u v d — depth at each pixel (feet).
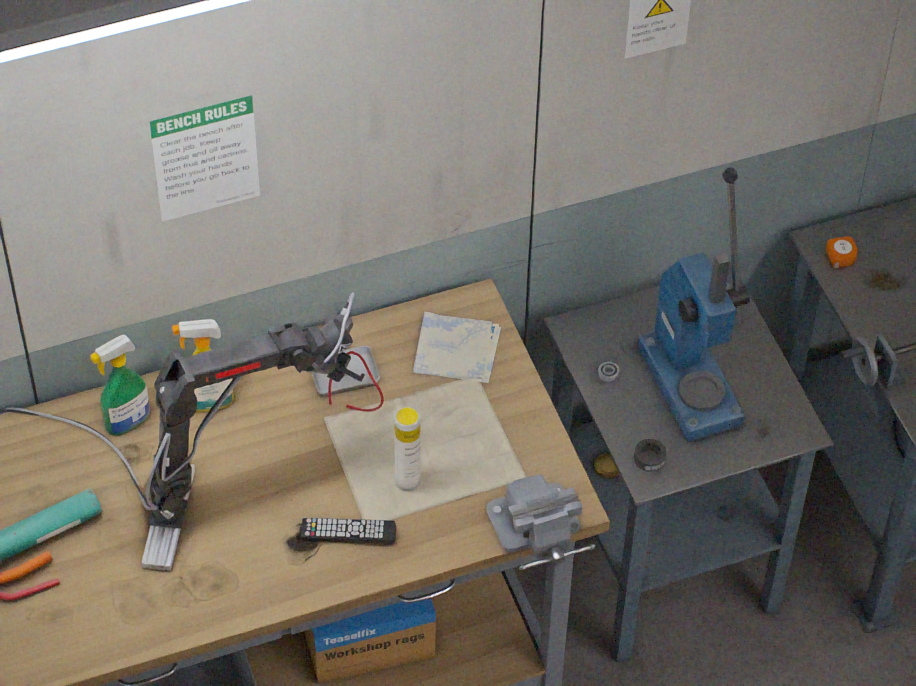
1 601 15.813
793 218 18.514
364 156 16.165
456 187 16.767
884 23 17.062
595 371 17.748
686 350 17.421
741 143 17.548
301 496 16.379
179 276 16.428
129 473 16.450
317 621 16.296
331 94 15.578
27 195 15.269
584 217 17.557
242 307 16.934
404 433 15.872
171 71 14.888
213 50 14.880
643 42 16.281
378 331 17.272
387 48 15.434
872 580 18.981
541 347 18.630
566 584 17.142
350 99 15.680
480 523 16.271
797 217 18.522
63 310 16.259
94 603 15.820
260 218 16.269
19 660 15.539
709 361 17.638
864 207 18.744
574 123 16.691
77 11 12.430
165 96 15.038
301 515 16.284
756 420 17.499
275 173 15.973
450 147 16.414
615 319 18.054
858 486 19.075
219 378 15.200
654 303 18.156
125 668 15.533
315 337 15.471
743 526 18.604
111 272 16.139
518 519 15.802
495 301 17.463
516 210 17.207
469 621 18.296
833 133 17.855
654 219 17.882
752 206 18.200
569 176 17.125
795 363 19.479
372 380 16.510
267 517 16.268
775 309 19.401
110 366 16.905
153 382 16.954
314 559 16.068
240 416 16.785
